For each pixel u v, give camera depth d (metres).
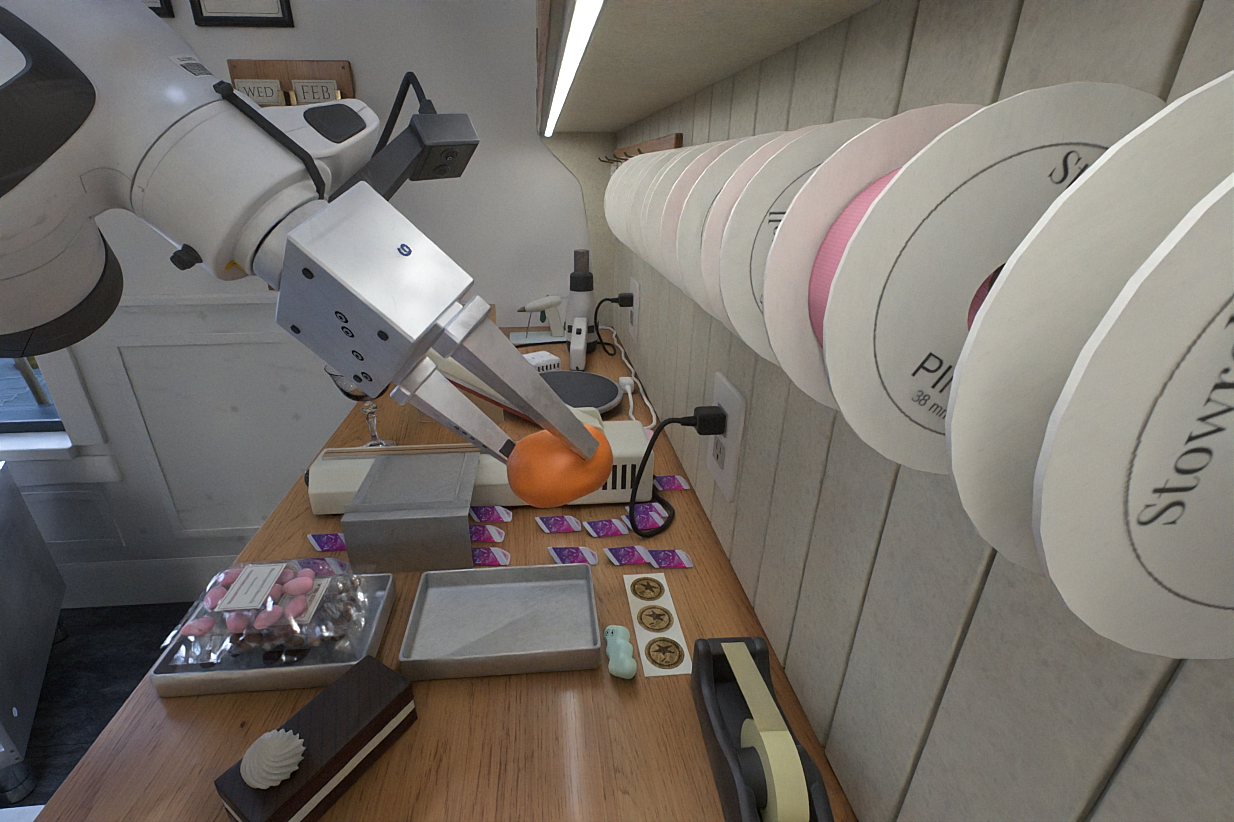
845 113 0.350
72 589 1.749
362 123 0.316
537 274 1.477
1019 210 0.130
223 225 0.265
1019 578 0.232
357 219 0.276
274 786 0.347
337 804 0.375
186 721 0.432
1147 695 0.184
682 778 0.390
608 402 0.947
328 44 1.236
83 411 1.516
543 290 1.495
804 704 0.434
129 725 0.429
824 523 0.394
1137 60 0.180
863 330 0.139
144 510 1.671
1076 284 0.089
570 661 0.468
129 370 1.497
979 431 0.099
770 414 0.481
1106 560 0.087
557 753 0.407
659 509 0.683
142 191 0.262
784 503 0.459
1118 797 0.194
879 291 0.136
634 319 1.128
